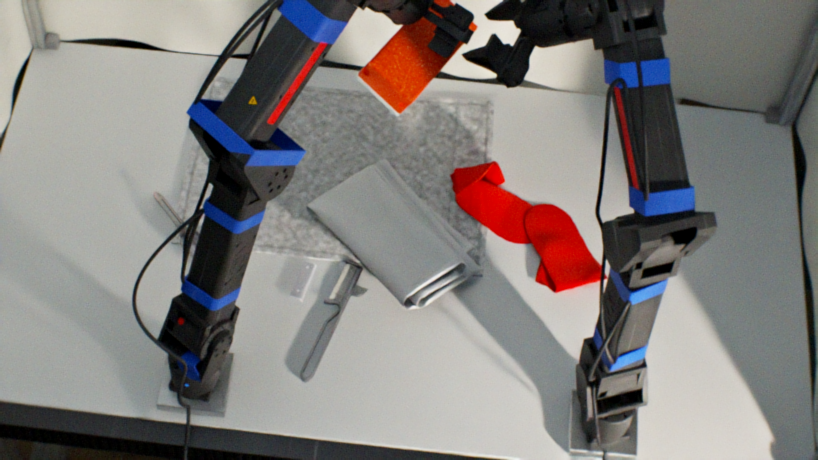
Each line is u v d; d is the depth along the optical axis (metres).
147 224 1.957
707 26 1.986
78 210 1.966
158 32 2.111
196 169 2.008
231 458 1.793
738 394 1.838
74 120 2.055
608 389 1.689
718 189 2.025
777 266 1.954
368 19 2.043
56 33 2.127
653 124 1.422
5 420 1.784
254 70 1.491
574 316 1.897
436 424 1.801
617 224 1.472
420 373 1.841
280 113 1.511
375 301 1.900
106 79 2.100
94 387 1.813
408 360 1.852
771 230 1.988
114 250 1.931
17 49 2.077
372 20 2.044
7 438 2.000
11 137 2.034
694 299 1.919
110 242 1.938
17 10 2.040
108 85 2.094
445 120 2.072
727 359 1.868
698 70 2.063
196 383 1.756
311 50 1.483
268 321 1.877
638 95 1.419
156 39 2.126
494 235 1.967
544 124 2.080
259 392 1.818
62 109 2.066
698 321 1.899
